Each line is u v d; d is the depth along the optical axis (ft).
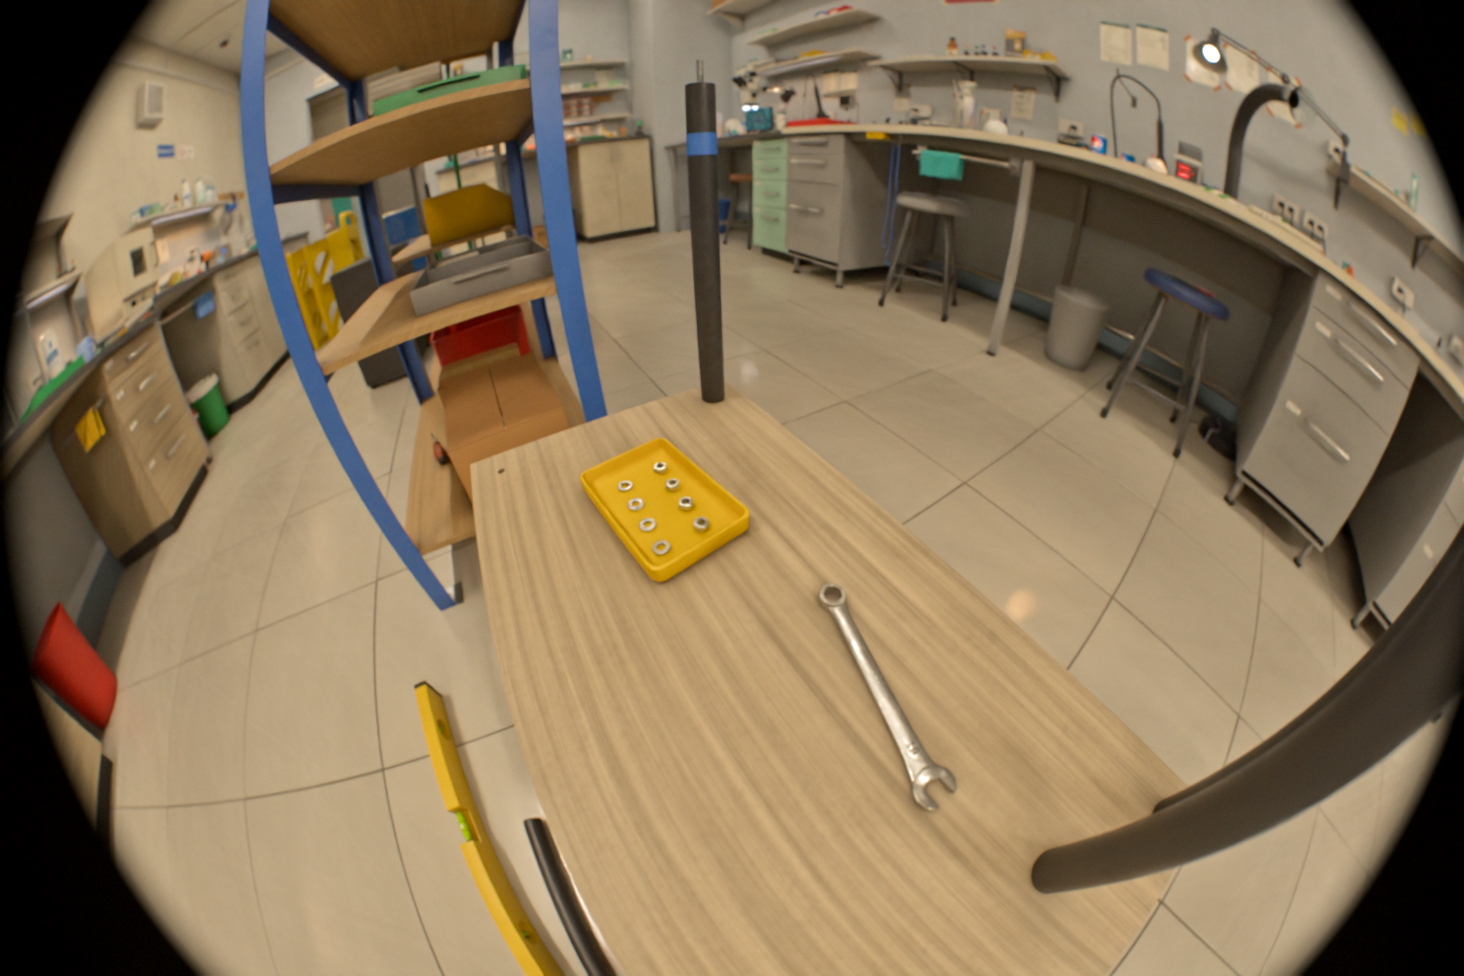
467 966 0.636
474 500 1.048
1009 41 3.784
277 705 1.273
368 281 3.639
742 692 0.678
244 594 1.781
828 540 0.950
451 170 7.675
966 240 6.605
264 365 5.065
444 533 1.911
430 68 1.892
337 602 1.953
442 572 2.254
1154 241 3.670
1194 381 2.768
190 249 2.941
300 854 0.682
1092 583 2.120
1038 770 0.510
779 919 0.381
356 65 1.203
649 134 9.815
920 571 0.872
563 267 1.574
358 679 1.593
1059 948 0.244
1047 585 2.153
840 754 0.586
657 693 0.673
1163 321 4.132
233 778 0.749
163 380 1.886
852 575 0.872
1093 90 3.418
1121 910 0.250
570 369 4.392
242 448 3.421
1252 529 2.218
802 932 0.363
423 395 3.056
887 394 3.887
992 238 6.152
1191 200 2.005
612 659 0.721
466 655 1.844
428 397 3.092
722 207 10.751
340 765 1.181
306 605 1.878
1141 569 2.139
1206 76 1.784
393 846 0.973
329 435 1.285
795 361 4.425
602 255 9.405
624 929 0.357
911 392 3.925
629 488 1.064
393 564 2.261
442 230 2.715
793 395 3.863
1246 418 2.666
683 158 10.683
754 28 8.154
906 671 0.695
